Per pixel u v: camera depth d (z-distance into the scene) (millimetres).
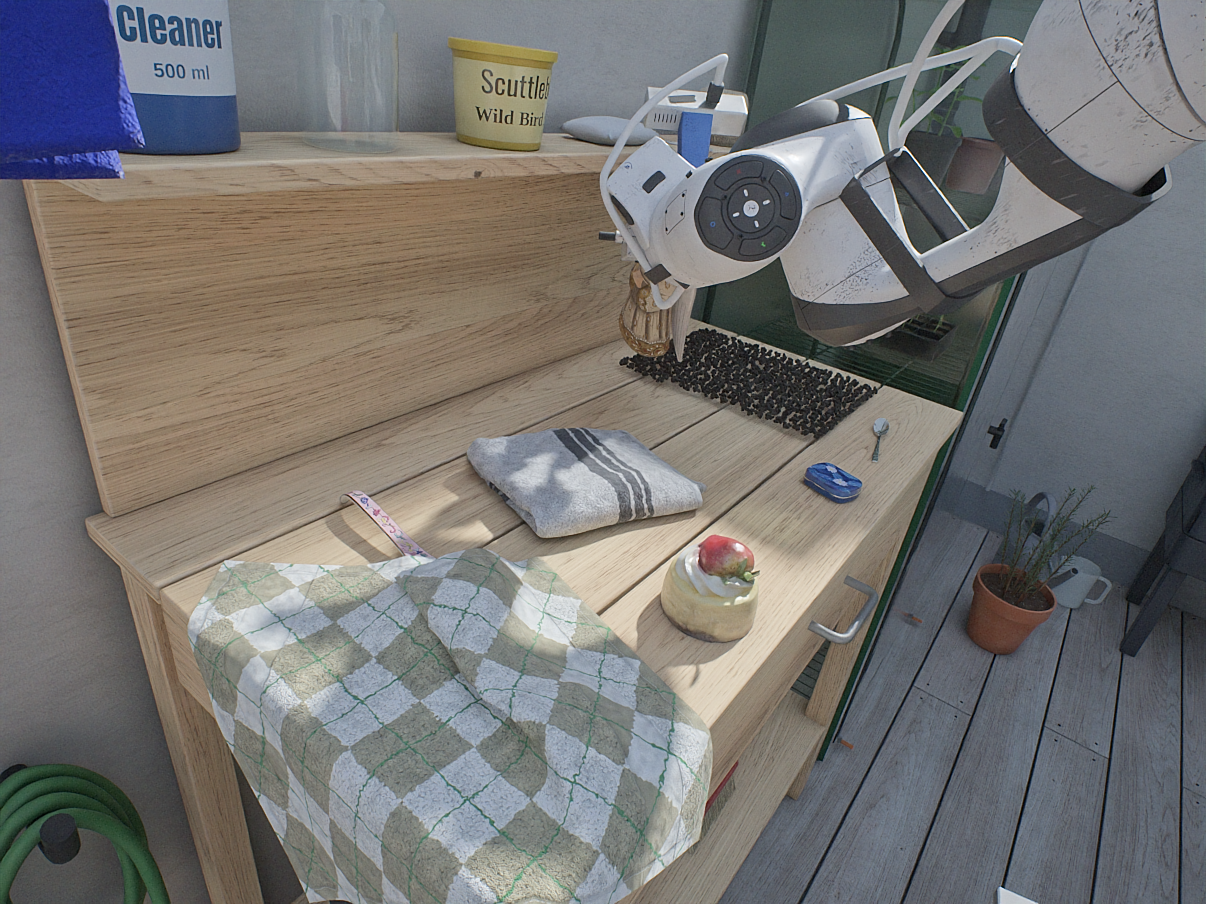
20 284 507
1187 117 326
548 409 890
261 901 898
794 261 556
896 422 999
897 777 1524
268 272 628
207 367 616
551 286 953
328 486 684
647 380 1012
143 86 432
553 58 660
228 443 660
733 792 1190
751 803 1176
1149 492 2169
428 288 784
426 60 705
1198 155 1851
